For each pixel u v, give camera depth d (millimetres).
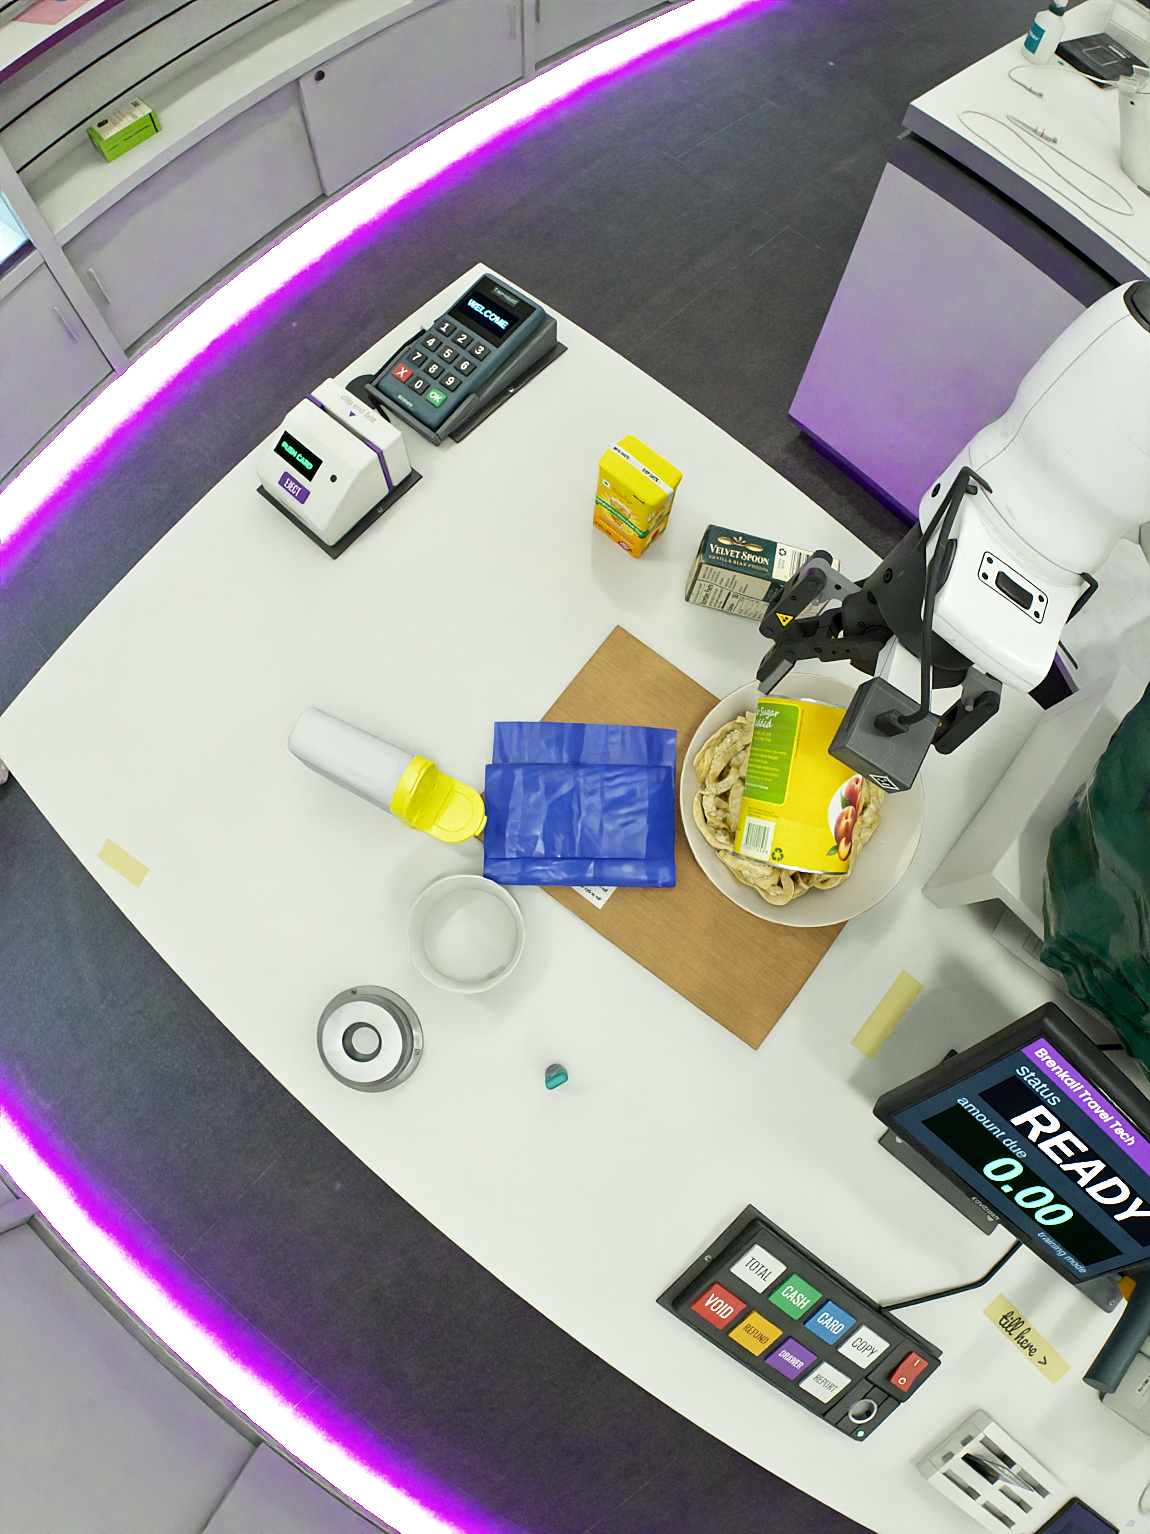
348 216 1893
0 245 1267
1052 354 339
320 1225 1451
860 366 1398
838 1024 724
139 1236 1431
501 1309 1425
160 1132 1476
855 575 805
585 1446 1364
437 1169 696
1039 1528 606
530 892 743
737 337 1823
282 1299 1417
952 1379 653
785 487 822
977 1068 540
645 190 1919
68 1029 1509
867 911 743
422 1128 703
